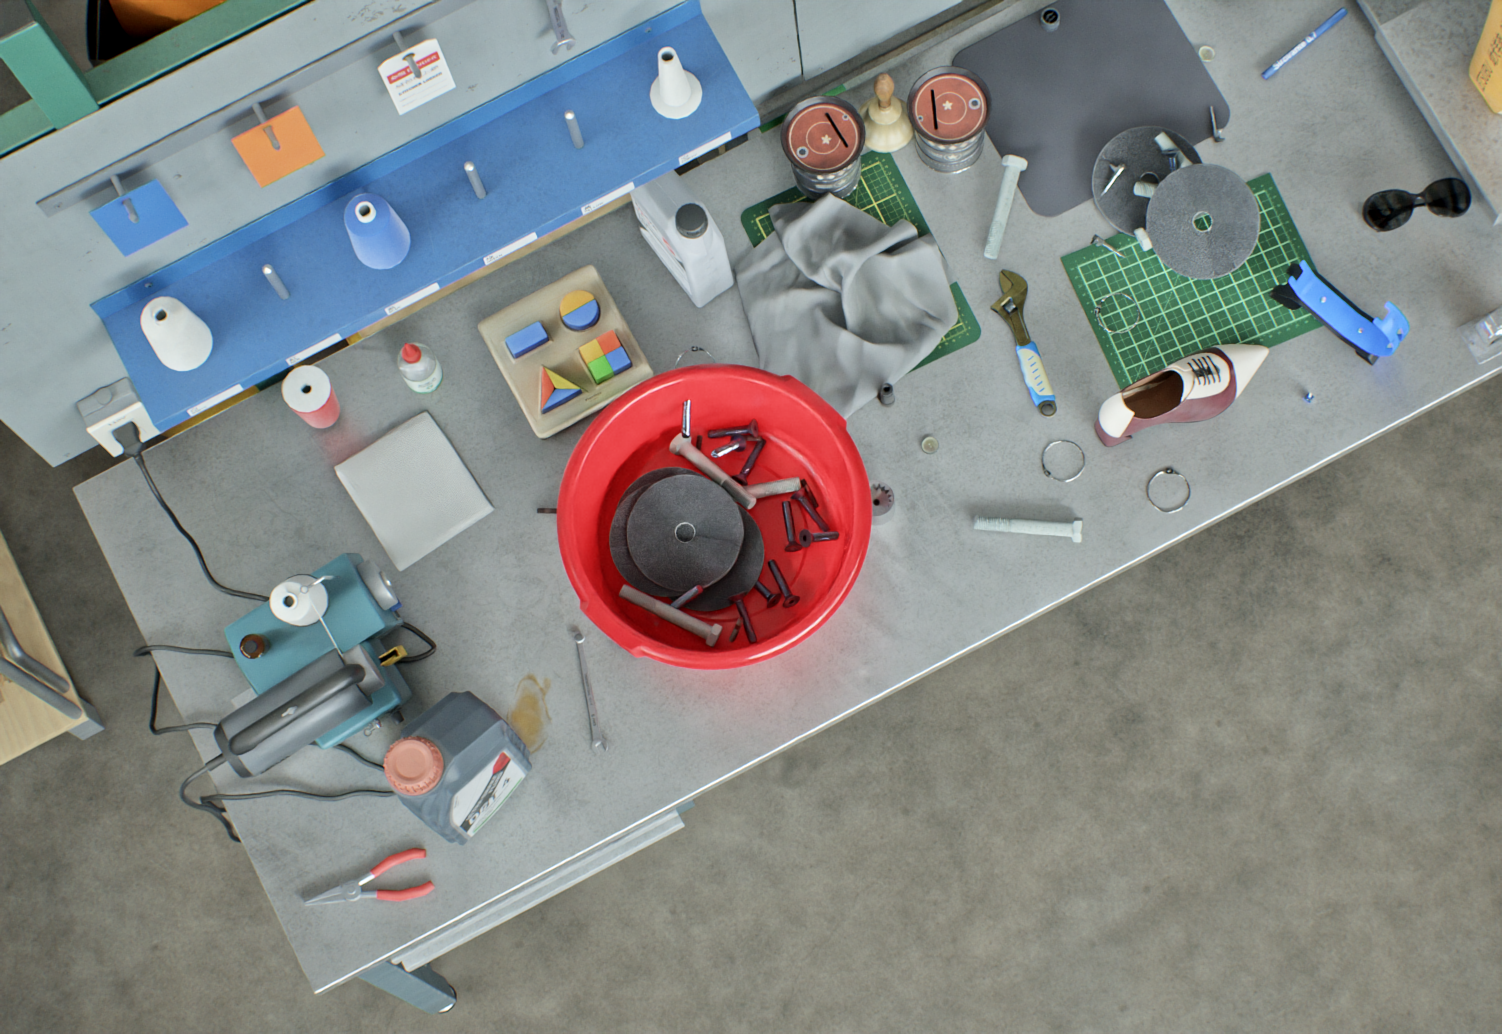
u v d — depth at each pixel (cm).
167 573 399.7
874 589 393.2
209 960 472.5
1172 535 392.5
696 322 403.6
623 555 392.1
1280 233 401.2
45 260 340.3
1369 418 394.6
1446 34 397.3
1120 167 400.7
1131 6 410.1
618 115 363.2
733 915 469.2
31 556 490.3
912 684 476.2
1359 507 478.6
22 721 472.4
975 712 474.5
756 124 364.7
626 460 396.9
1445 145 396.6
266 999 470.5
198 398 357.9
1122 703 473.4
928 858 469.4
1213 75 407.5
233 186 346.7
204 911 474.5
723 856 471.5
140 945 473.8
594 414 401.3
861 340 397.5
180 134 327.5
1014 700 474.6
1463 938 461.4
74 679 484.9
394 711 377.1
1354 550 477.0
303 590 360.2
